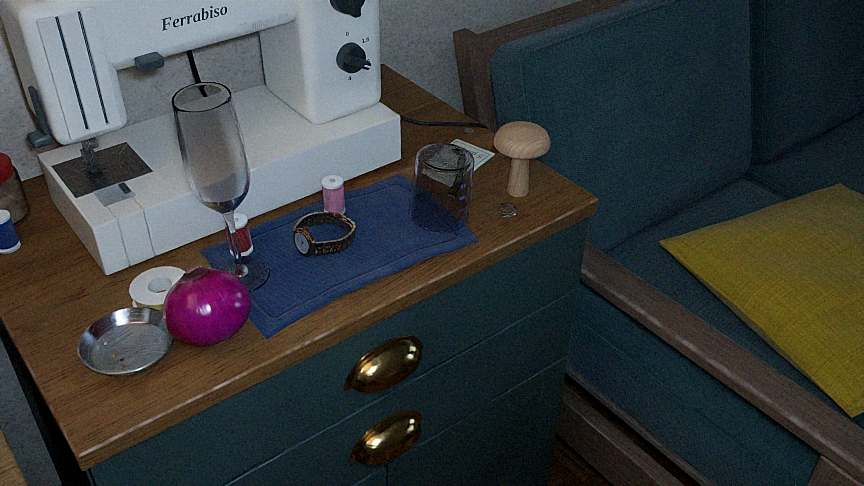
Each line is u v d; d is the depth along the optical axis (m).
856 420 1.206
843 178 1.694
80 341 0.797
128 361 0.793
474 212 0.990
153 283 0.865
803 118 1.726
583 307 1.393
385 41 1.296
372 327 0.877
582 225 1.032
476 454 1.173
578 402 1.405
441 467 1.130
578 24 1.351
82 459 0.714
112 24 0.801
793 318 1.239
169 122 1.009
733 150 1.609
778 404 1.025
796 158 1.763
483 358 1.043
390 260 0.915
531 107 1.298
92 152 0.916
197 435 0.794
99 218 0.858
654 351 1.314
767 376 1.061
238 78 1.168
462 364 1.020
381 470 1.026
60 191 0.915
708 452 1.231
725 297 1.324
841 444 0.978
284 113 1.028
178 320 0.765
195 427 0.787
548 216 0.985
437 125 1.137
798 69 1.677
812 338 1.211
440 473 1.137
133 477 0.770
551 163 1.342
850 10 1.745
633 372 1.305
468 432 1.112
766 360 1.295
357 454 0.967
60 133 0.824
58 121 0.816
